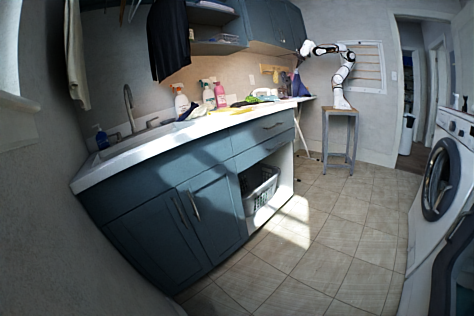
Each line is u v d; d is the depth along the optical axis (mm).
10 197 62
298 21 1414
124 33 643
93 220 381
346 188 1438
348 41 1244
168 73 743
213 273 914
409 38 1217
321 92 1919
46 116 225
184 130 588
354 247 839
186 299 733
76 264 165
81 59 449
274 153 1370
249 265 941
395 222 854
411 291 306
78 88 345
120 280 313
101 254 309
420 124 1877
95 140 732
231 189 814
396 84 1090
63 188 260
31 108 123
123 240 468
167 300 588
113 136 815
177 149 572
